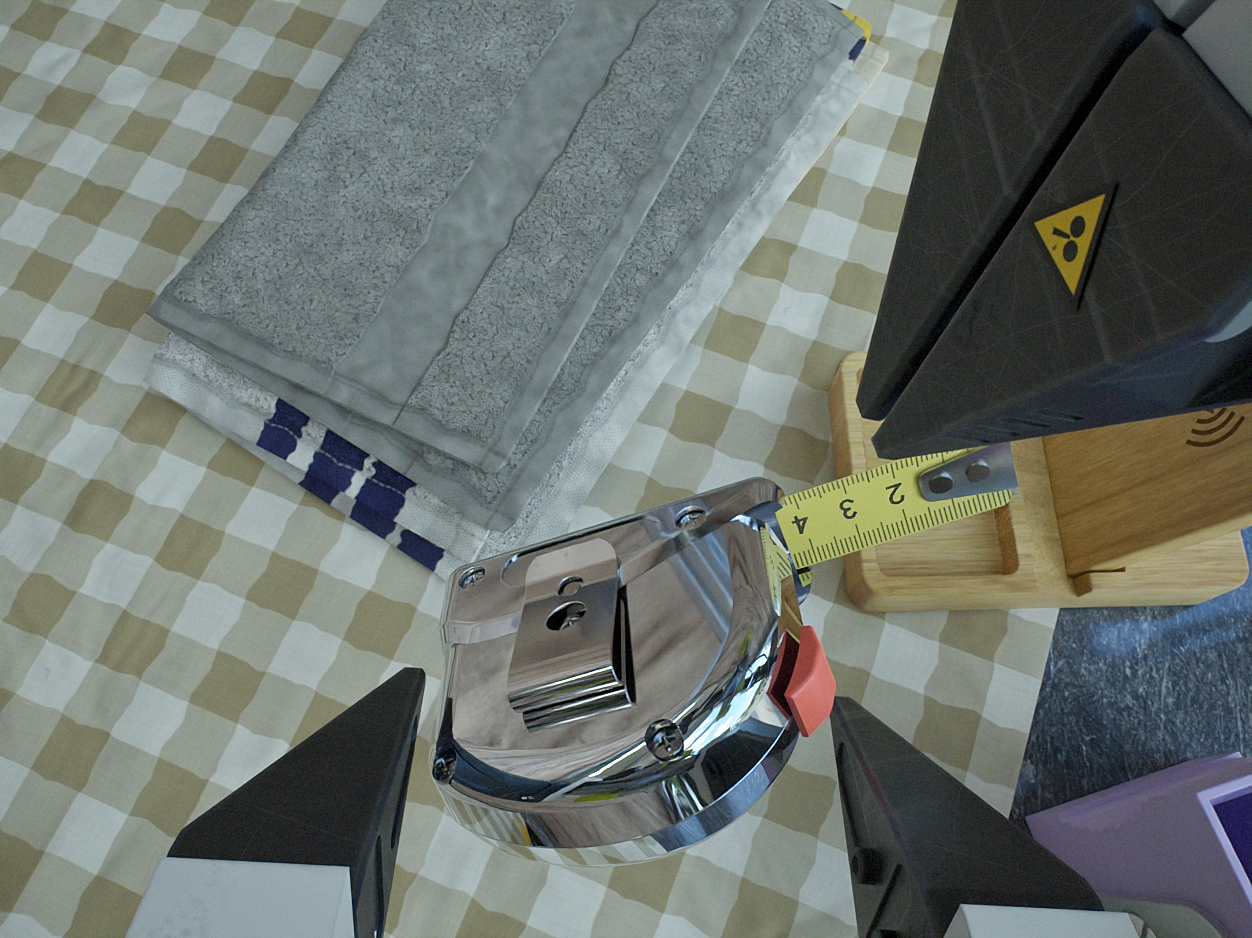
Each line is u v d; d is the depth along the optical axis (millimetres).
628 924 313
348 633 348
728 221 382
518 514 342
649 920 314
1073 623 345
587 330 362
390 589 353
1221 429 284
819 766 329
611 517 361
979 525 344
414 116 392
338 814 142
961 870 144
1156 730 332
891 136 418
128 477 371
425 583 354
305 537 361
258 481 369
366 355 355
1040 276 103
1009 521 333
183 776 332
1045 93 101
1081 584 328
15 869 323
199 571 357
